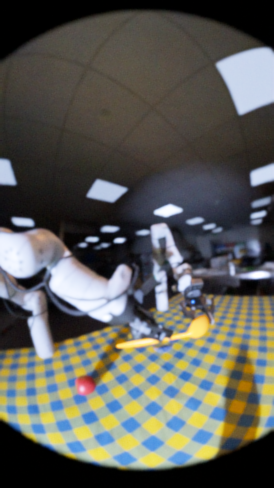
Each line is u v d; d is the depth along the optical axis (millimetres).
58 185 1532
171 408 152
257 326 406
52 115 563
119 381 267
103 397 191
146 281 234
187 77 408
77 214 2762
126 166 1419
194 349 404
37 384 160
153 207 2879
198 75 376
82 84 405
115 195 2129
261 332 351
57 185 1526
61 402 130
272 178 1470
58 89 376
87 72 326
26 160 895
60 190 1669
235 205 2906
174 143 1086
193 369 293
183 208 3061
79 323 1902
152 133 955
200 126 845
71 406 129
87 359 366
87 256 10649
